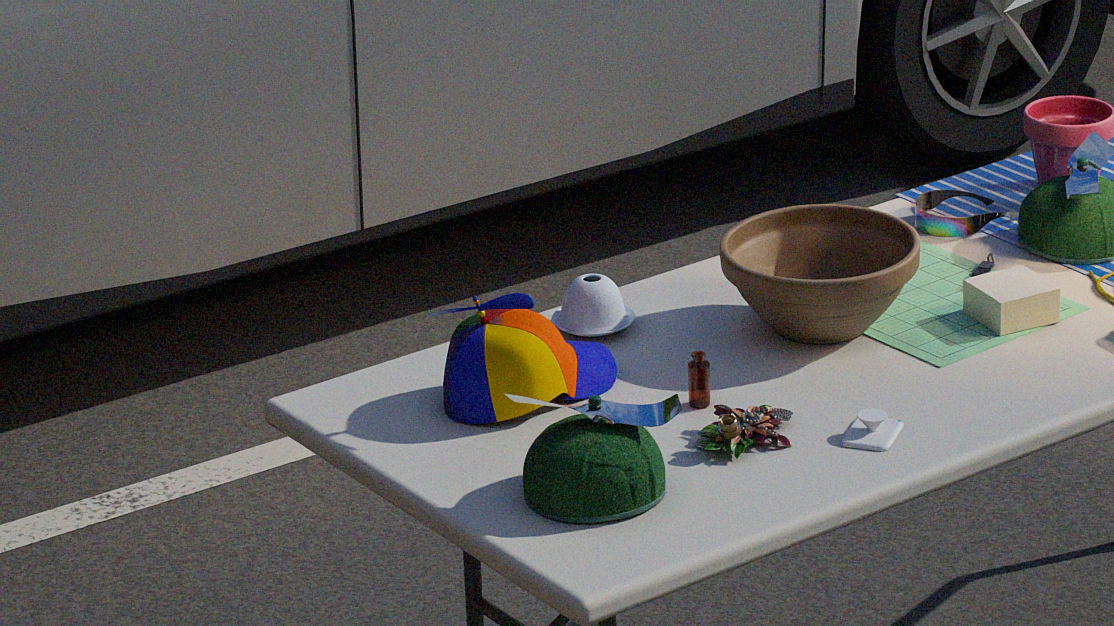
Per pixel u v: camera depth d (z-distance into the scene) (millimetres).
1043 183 4760
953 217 4784
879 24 6835
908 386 4322
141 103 5859
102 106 5815
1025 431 4184
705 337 4499
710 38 6564
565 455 3982
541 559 3901
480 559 3969
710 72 6597
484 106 6299
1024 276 4517
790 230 4594
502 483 4098
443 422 4273
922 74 6928
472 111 6287
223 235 6064
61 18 5714
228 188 6032
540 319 4275
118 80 5814
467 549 3989
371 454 4191
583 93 6428
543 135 6409
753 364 4408
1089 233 4669
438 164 6287
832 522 4006
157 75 5856
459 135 6290
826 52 6759
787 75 6720
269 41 5965
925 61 6918
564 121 6426
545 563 3891
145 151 5901
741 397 4310
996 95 7135
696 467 4119
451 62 6216
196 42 5880
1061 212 4682
